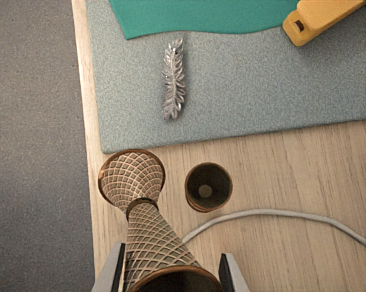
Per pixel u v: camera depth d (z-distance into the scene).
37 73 1.420
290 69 0.480
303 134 0.475
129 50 0.491
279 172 0.467
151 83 0.481
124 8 0.500
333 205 0.458
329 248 0.449
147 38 0.493
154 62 0.487
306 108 0.469
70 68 1.421
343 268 0.444
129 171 0.232
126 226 0.459
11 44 1.444
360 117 0.466
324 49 0.483
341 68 0.478
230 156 0.472
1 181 1.345
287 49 0.485
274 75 0.479
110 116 0.474
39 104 1.397
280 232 0.453
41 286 1.274
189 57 0.487
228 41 0.489
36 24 1.458
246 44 0.488
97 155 0.477
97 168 0.474
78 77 1.414
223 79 0.480
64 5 1.470
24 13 1.467
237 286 0.157
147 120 0.472
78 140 1.367
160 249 0.164
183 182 0.468
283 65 0.481
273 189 0.463
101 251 0.454
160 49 0.490
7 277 1.283
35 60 1.430
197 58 0.486
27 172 1.349
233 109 0.472
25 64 1.428
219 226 0.456
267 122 0.467
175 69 0.476
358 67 0.478
